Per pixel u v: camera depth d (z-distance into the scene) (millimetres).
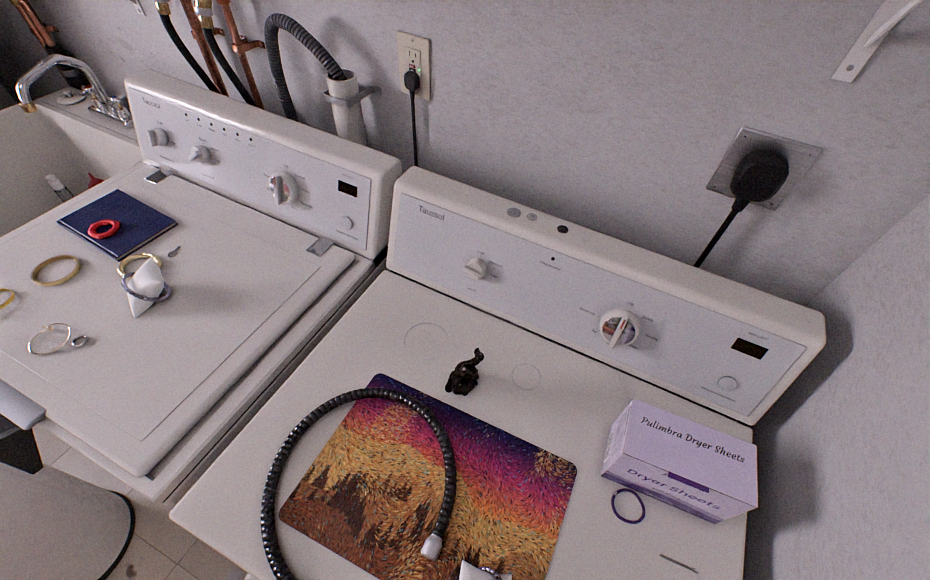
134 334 721
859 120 575
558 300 742
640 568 567
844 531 498
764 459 719
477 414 687
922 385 478
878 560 441
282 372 743
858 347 607
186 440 645
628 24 617
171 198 941
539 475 632
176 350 708
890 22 475
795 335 616
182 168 987
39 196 1355
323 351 740
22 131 1266
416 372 727
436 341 768
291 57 938
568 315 748
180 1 904
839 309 690
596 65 674
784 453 672
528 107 773
